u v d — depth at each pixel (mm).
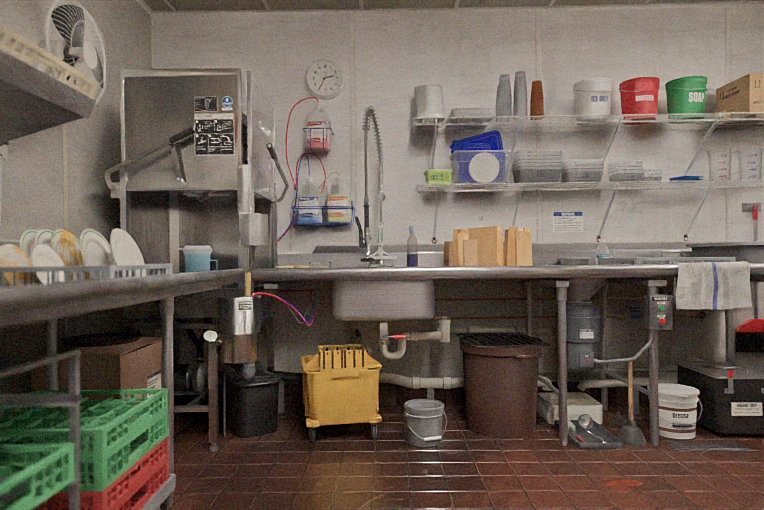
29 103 1920
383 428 3138
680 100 3288
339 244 3611
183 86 2777
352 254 3545
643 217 3597
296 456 2712
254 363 2726
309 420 2884
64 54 2192
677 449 2762
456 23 3603
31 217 2379
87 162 2824
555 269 2739
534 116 3182
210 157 2777
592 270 2738
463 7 3581
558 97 3599
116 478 1693
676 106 3308
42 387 2227
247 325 2674
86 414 1903
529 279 3309
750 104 3235
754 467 2544
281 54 3611
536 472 2486
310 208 3431
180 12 3611
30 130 1920
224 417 3027
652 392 2826
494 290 3604
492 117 3186
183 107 2777
